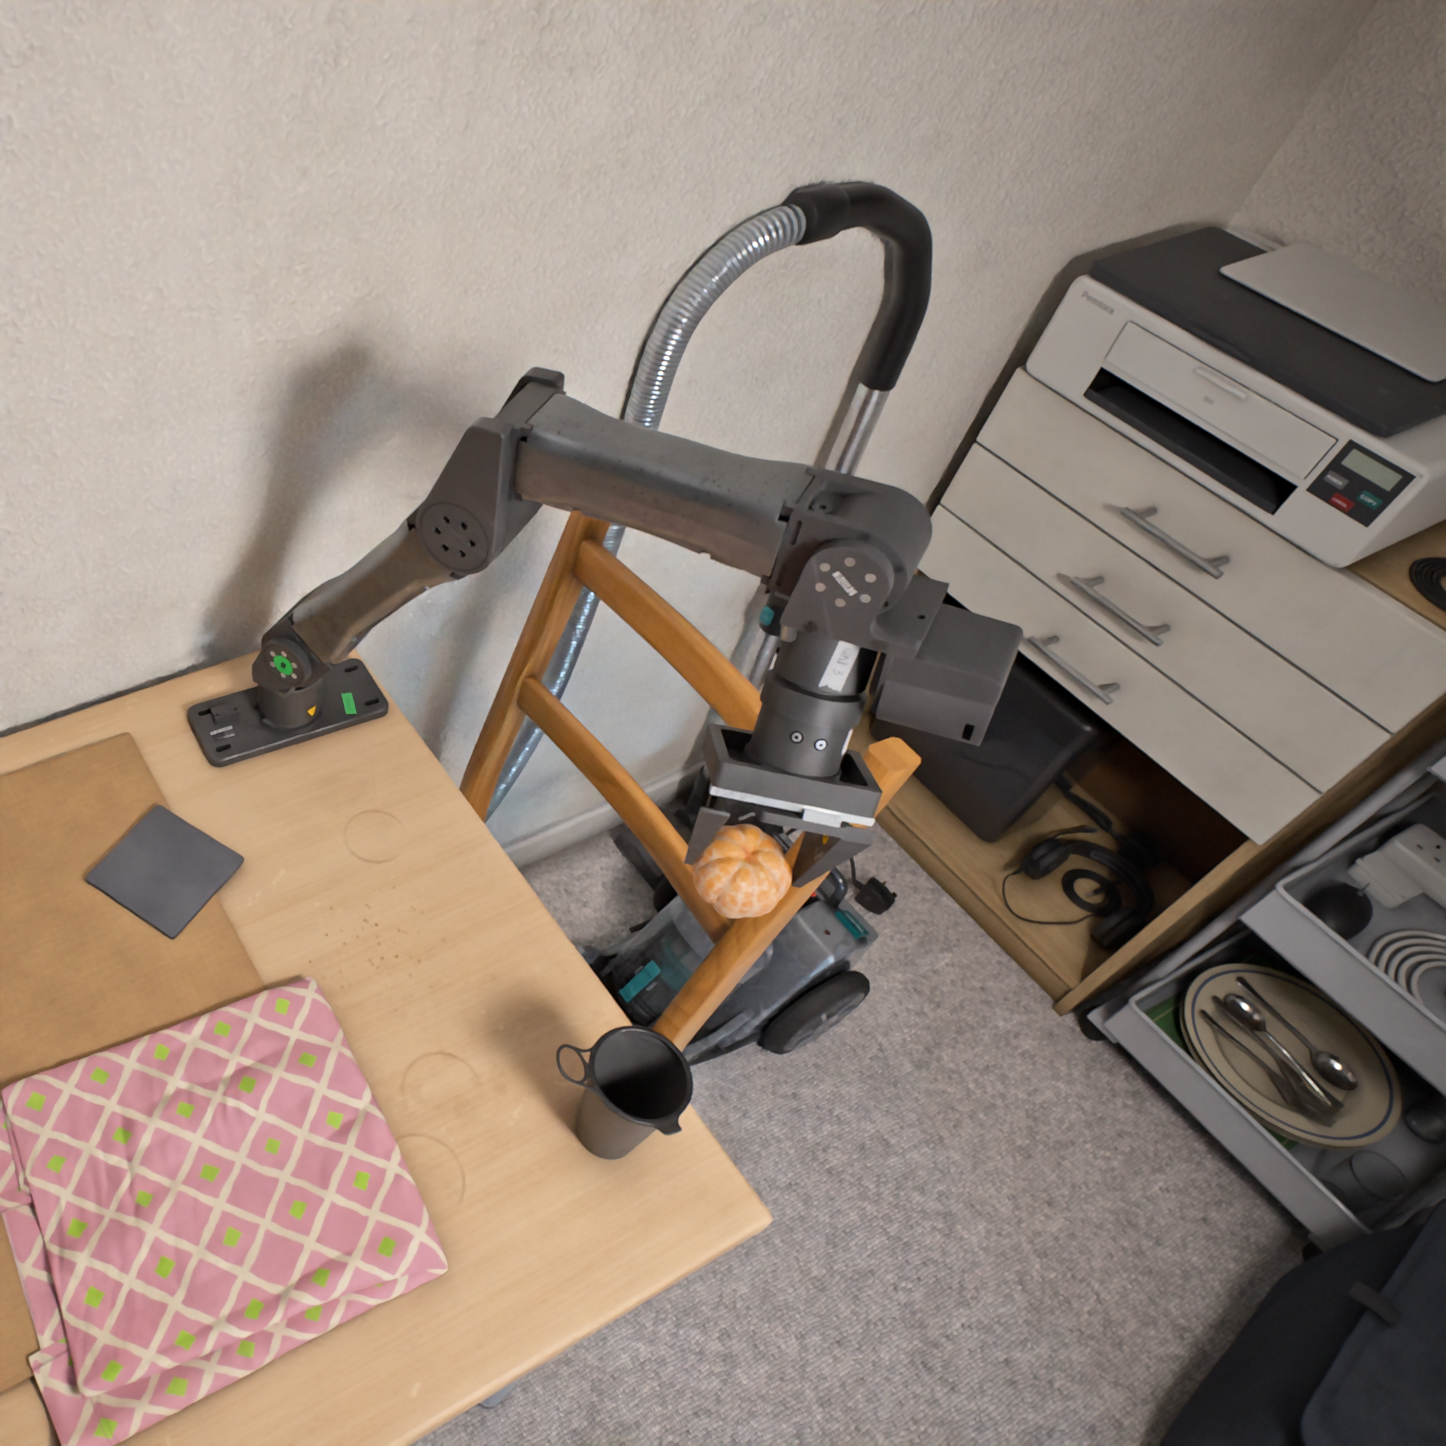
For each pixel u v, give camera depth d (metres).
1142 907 1.783
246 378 0.956
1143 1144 1.637
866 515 0.632
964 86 1.104
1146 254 1.346
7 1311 0.768
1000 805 1.810
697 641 1.014
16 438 0.894
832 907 1.625
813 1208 1.566
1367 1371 1.181
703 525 0.682
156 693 1.134
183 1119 0.845
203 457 0.994
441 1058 0.898
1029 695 1.686
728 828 0.820
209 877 0.985
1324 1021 1.630
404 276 0.956
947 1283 1.509
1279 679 1.309
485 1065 0.896
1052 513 1.484
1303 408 1.189
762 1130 1.633
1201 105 1.303
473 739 1.560
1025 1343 1.465
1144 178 1.353
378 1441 0.732
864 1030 1.737
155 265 0.845
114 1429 0.719
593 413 0.725
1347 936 1.392
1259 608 1.303
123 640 1.109
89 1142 0.834
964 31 1.053
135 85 0.748
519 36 0.850
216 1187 0.819
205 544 1.069
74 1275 0.773
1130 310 1.306
